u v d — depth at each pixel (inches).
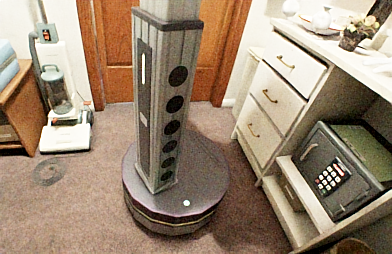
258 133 45.13
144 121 25.14
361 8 35.46
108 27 47.70
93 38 46.41
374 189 24.13
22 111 41.31
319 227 29.87
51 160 45.37
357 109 35.28
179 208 31.36
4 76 35.34
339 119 36.17
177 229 34.16
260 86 43.28
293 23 36.87
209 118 65.48
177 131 25.62
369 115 36.06
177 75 19.60
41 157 45.77
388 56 27.25
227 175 37.36
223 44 57.56
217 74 64.92
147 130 25.29
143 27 17.93
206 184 35.32
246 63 57.42
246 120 49.90
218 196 33.84
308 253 37.45
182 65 19.09
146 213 32.22
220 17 51.89
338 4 40.02
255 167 51.08
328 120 35.51
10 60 36.85
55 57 41.33
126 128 57.15
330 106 32.67
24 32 41.50
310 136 34.82
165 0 14.86
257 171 50.24
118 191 42.72
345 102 32.86
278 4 49.73
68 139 47.40
